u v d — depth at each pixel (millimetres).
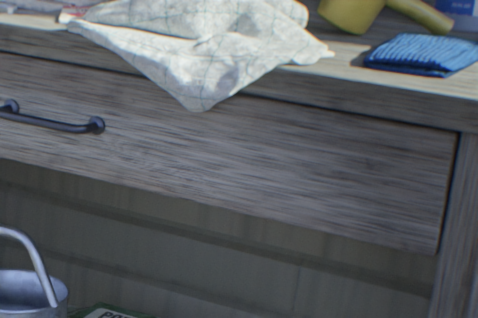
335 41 1477
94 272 2292
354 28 1509
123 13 1441
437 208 1274
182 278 2178
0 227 1817
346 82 1277
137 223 2210
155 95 1423
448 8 1574
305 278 2043
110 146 1480
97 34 1409
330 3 1507
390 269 1949
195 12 1406
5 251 2397
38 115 1526
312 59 1323
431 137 1255
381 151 1289
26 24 1493
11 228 1806
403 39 1402
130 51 1375
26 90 1525
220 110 1381
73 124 1458
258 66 1315
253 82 1336
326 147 1323
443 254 1290
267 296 2091
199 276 2157
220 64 1334
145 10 1427
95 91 1468
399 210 1298
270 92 1328
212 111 1388
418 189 1279
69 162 1522
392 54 1318
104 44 1401
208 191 1422
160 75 1359
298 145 1341
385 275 1978
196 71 1341
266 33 1406
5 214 2365
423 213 1284
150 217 2199
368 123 1288
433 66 1292
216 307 2163
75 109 1492
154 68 1358
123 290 2262
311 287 2041
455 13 1570
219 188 1413
